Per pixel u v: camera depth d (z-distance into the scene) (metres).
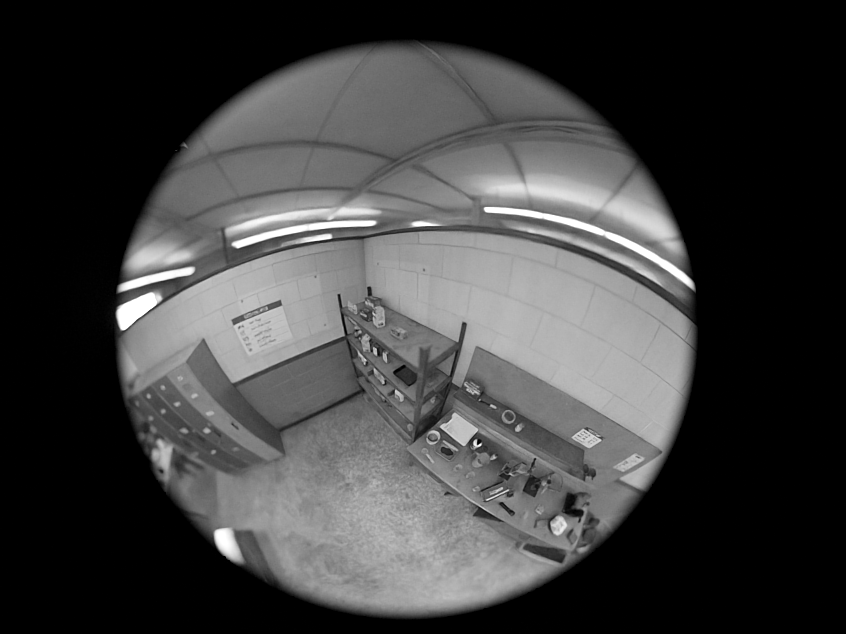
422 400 0.941
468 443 0.942
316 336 1.579
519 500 0.407
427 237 0.921
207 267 2.124
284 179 1.103
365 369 1.748
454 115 0.393
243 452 0.715
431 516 0.783
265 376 1.224
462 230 0.716
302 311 1.366
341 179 1.734
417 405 0.952
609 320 0.265
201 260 1.800
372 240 1.391
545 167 0.637
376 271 1.521
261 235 2.358
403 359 0.884
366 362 1.766
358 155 1.101
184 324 0.387
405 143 0.923
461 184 2.016
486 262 0.703
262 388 1.214
